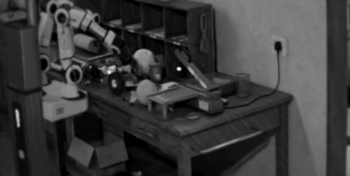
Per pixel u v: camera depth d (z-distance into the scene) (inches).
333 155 148.45
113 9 195.77
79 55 181.47
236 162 175.07
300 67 150.94
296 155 156.33
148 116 146.09
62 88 147.77
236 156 174.69
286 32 152.84
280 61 155.96
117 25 188.88
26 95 145.09
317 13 144.10
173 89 151.51
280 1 152.82
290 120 156.24
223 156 179.18
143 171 187.05
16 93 147.83
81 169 189.29
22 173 152.22
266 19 157.58
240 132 147.56
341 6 143.18
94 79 168.25
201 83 146.04
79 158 184.46
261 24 159.26
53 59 217.68
